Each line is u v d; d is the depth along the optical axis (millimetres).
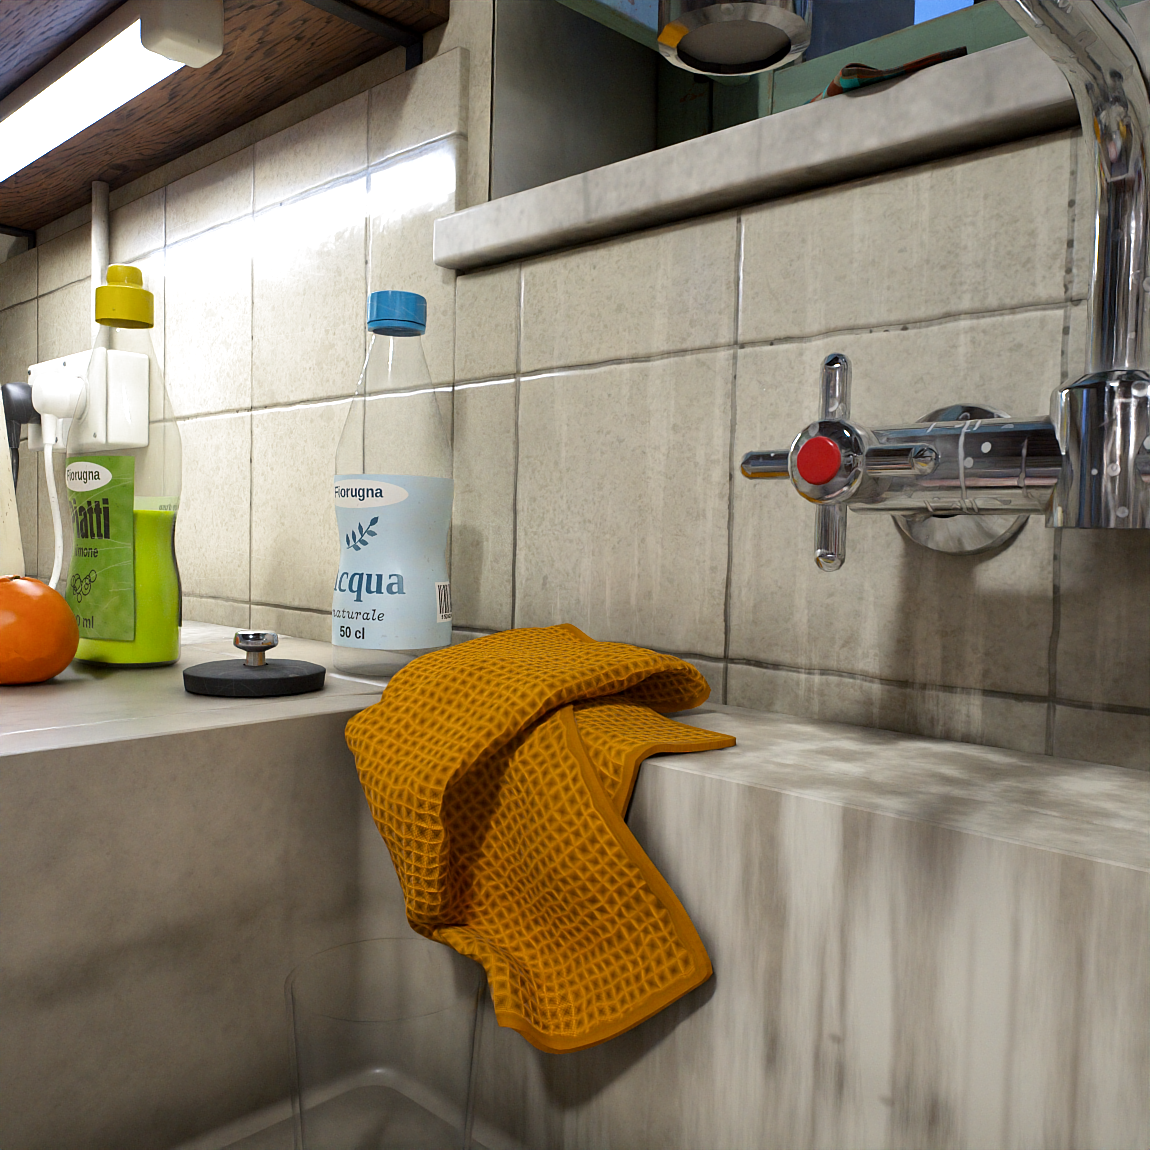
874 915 303
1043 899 270
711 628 498
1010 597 400
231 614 819
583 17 668
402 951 461
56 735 381
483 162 618
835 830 311
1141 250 302
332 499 719
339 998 456
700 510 502
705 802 345
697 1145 349
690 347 504
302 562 747
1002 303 401
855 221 443
